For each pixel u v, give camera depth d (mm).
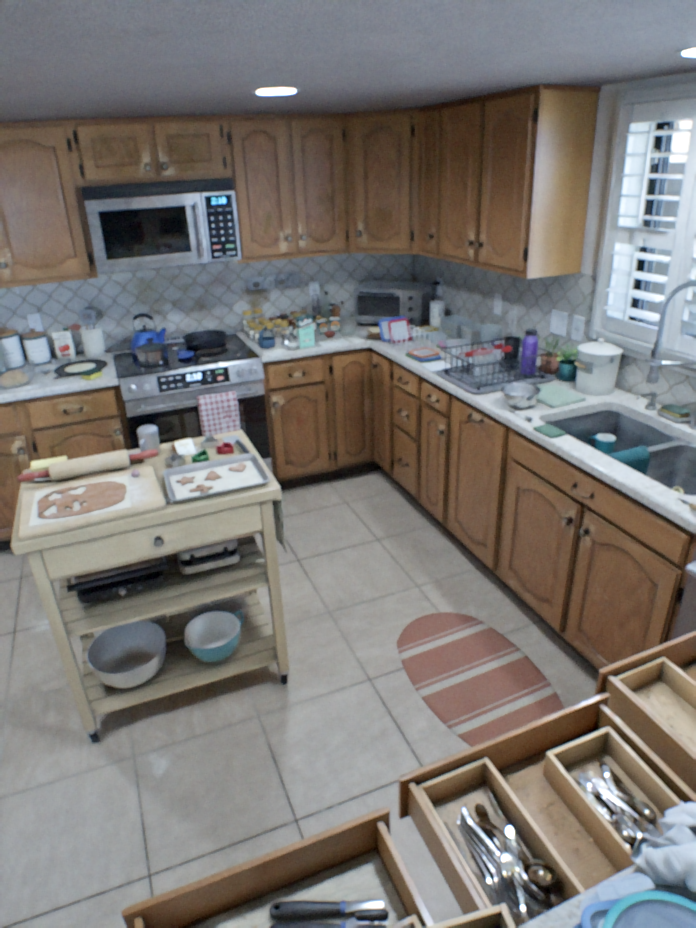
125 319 3657
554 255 2716
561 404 2541
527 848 1054
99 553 1889
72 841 1867
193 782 2051
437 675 2446
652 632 1970
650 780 1110
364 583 3017
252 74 1915
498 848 1057
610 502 2040
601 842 1044
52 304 3474
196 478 2103
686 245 2226
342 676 2469
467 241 2992
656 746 1215
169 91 2194
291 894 1005
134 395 3198
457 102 2895
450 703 2315
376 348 3544
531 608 2775
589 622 2265
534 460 2387
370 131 3359
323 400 3673
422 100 2895
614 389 2716
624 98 2339
